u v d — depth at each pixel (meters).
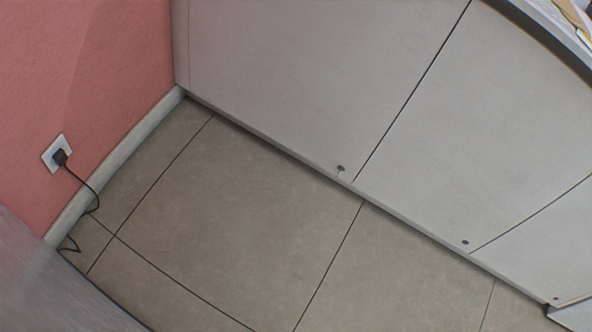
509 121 0.679
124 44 0.824
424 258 1.180
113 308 0.617
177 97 1.244
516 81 0.603
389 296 1.091
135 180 1.102
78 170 0.907
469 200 0.922
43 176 0.759
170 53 1.061
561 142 0.631
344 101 0.891
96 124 0.892
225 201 1.138
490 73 0.626
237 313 0.978
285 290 1.041
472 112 0.718
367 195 1.222
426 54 0.676
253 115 1.118
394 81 0.769
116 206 1.046
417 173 0.952
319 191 1.223
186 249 1.037
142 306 0.923
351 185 1.225
